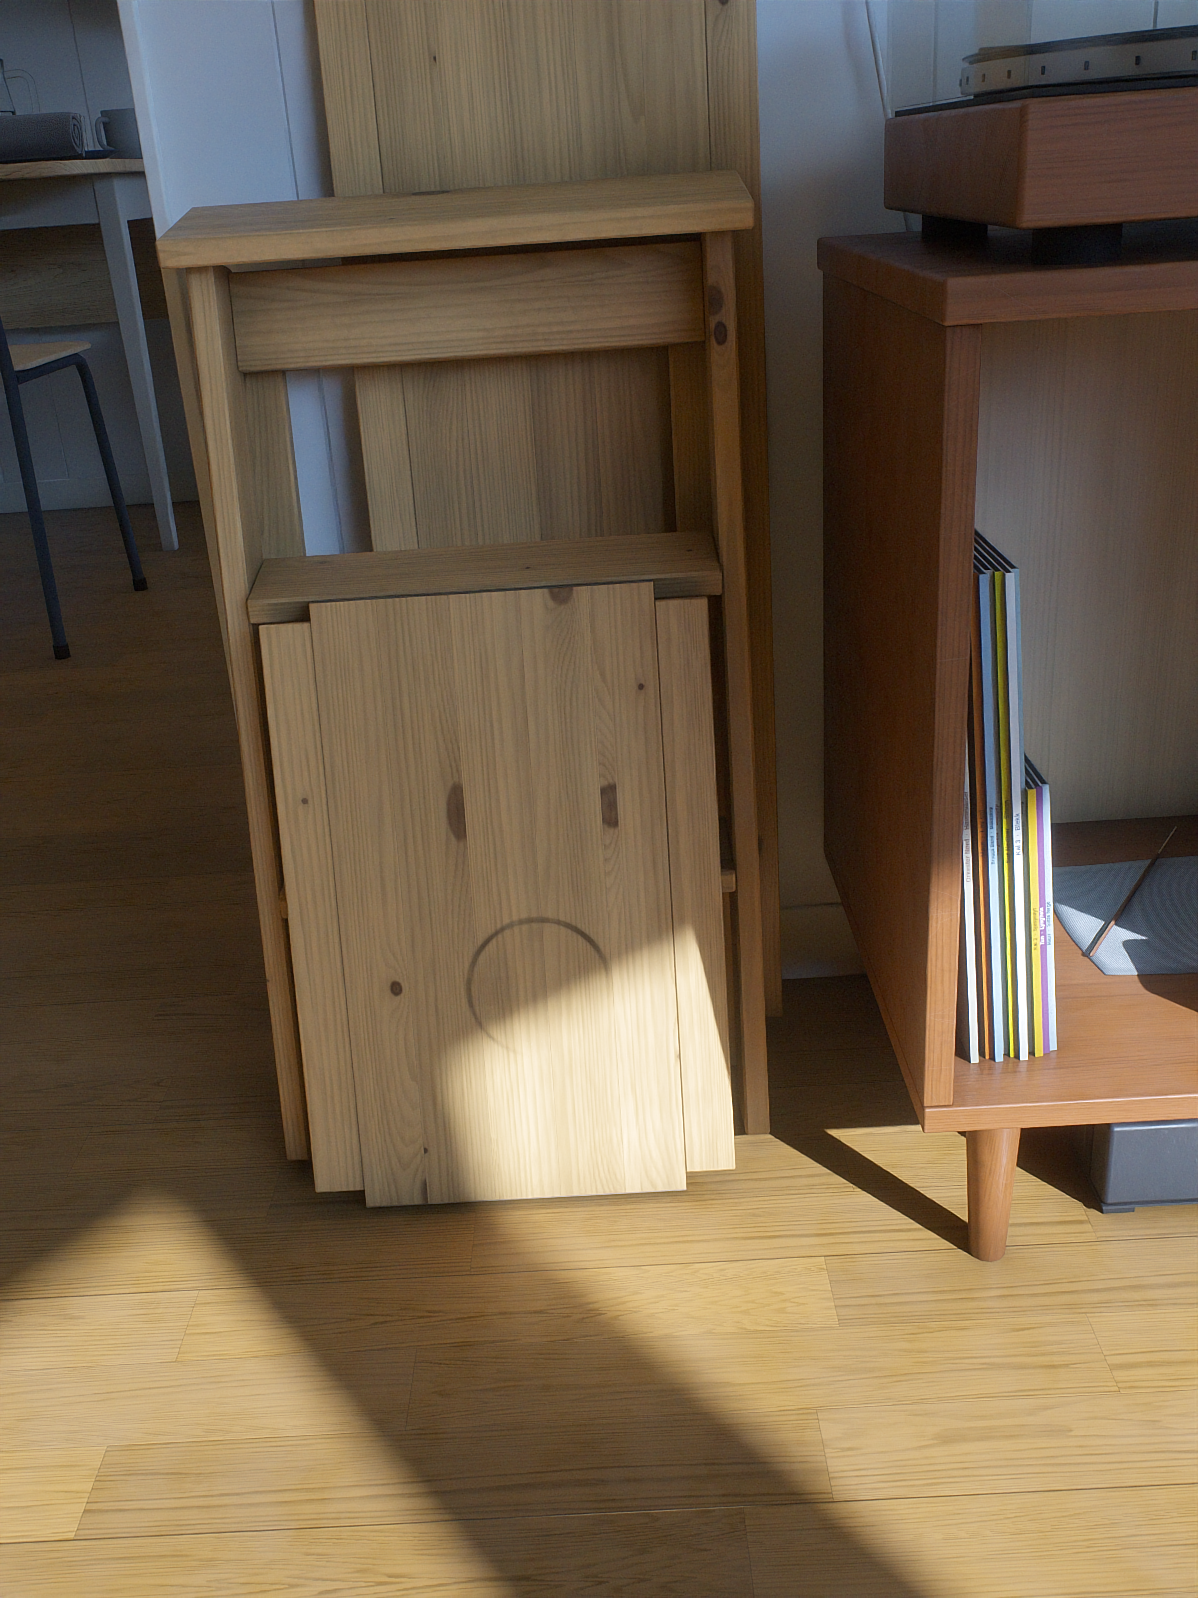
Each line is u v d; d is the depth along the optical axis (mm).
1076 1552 779
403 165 1047
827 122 1067
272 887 1070
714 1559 790
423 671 1002
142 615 2628
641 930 1032
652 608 993
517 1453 863
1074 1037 952
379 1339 955
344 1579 793
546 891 1028
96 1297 1008
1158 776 1231
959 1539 791
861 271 906
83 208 2824
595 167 1047
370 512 1121
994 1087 907
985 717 842
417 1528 820
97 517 3454
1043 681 1198
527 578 1018
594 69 1028
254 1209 1084
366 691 1005
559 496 1117
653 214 952
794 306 1117
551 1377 915
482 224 954
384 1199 1069
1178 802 1240
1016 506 1143
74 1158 1156
